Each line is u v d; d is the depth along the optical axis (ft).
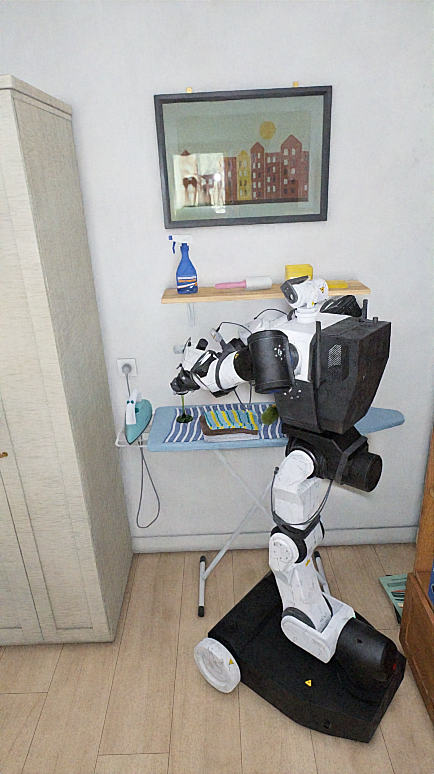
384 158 6.072
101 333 6.937
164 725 5.735
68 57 5.648
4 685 6.293
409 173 6.139
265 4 5.459
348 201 6.265
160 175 6.080
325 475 4.832
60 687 6.233
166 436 6.221
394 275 6.634
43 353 5.033
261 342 3.993
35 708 5.995
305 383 4.337
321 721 5.384
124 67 5.688
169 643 6.756
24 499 5.736
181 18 5.507
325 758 5.329
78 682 6.285
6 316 4.907
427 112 5.878
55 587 6.298
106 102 5.826
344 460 4.571
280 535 5.372
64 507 5.813
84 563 6.112
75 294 5.737
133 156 6.054
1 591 6.322
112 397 7.325
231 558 8.220
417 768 5.198
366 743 5.450
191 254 6.516
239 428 6.153
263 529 8.288
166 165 6.046
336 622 5.608
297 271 6.166
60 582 6.266
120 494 7.654
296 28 5.547
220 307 6.797
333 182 6.177
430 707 5.416
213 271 6.605
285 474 5.025
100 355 6.786
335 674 5.631
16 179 4.390
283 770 5.241
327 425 4.492
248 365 4.112
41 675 6.399
